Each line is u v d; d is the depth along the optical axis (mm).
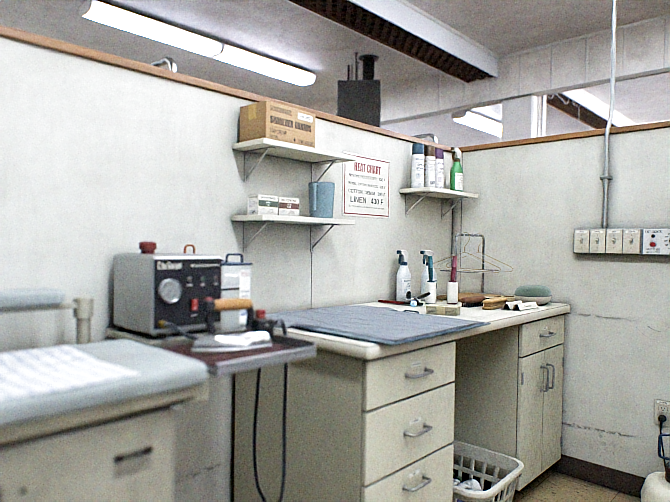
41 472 976
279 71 5419
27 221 1467
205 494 1913
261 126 1870
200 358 1292
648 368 2409
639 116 7169
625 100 6395
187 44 4695
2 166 1419
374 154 2574
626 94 6143
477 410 2419
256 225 2054
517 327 2285
